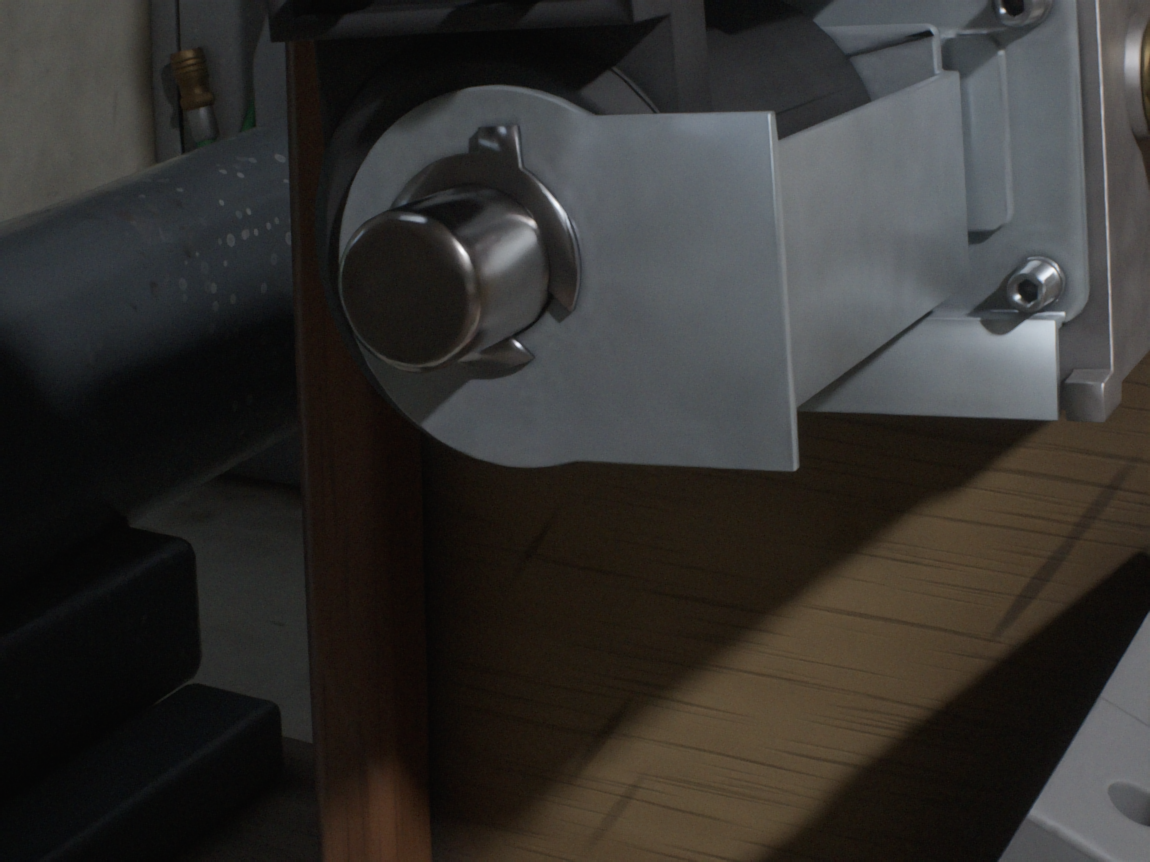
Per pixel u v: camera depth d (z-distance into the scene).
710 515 0.294
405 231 0.159
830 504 0.286
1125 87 0.203
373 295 0.161
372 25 0.166
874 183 0.177
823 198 0.167
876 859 0.298
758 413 0.163
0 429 0.671
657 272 0.164
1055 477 0.270
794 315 0.162
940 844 0.293
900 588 0.284
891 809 0.295
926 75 0.197
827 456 0.284
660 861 0.314
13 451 0.679
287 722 1.164
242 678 1.216
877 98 0.199
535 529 0.307
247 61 1.427
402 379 0.177
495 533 0.311
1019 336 0.201
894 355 0.207
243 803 0.722
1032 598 0.276
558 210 0.166
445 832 0.331
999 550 0.277
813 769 0.298
